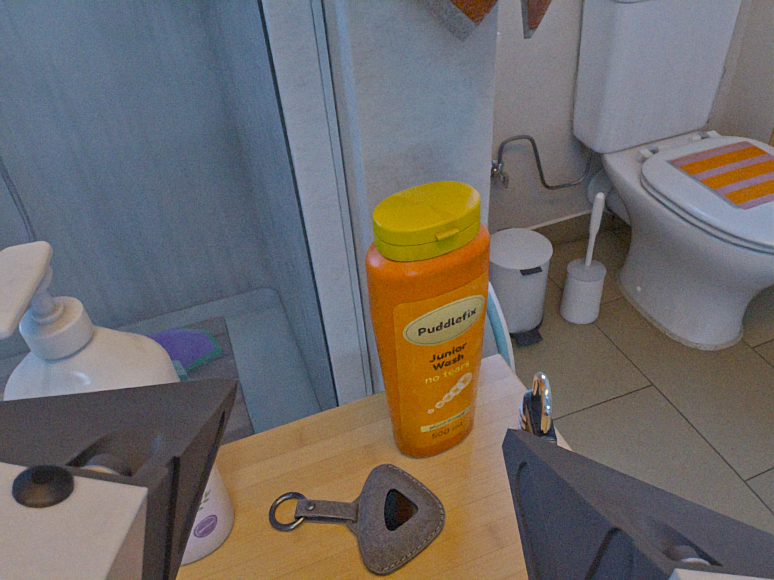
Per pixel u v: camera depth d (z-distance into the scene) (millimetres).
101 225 1427
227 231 1547
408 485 444
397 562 409
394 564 408
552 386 1551
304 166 465
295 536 435
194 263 1569
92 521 59
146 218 1454
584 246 1978
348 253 527
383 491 441
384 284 356
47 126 1262
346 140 449
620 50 1434
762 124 1782
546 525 108
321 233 507
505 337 635
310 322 1026
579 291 1646
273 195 1006
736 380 1524
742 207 1313
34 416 84
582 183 1878
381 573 405
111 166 1356
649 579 75
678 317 1616
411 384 412
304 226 507
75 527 58
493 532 427
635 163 1582
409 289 356
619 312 1737
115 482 68
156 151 1370
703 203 1342
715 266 1381
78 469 70
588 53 1525
